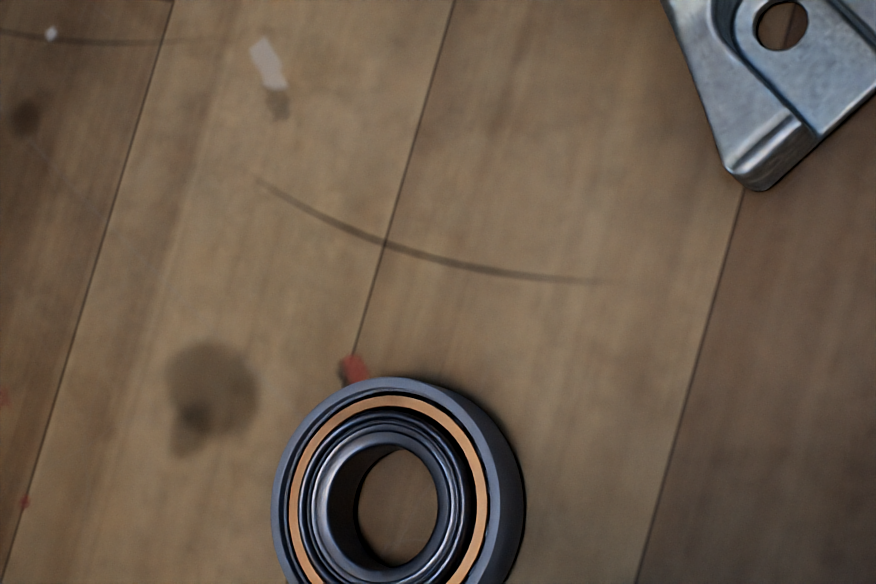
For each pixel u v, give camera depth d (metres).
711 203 0.185
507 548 0.185
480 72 0.202
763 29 0.186
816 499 0.174
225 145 0.217
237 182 0.215
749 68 0.177
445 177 0.201
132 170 0.223
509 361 0.193
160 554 0.210
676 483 0.181
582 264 0.191
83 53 0.231
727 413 0.180
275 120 0.214
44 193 0.230
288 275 0.209
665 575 0.180
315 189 0.210
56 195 0.229
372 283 0.203
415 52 0.206
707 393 0.181
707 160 0.186
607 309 0.189
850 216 0.178
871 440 0.173
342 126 0.209
